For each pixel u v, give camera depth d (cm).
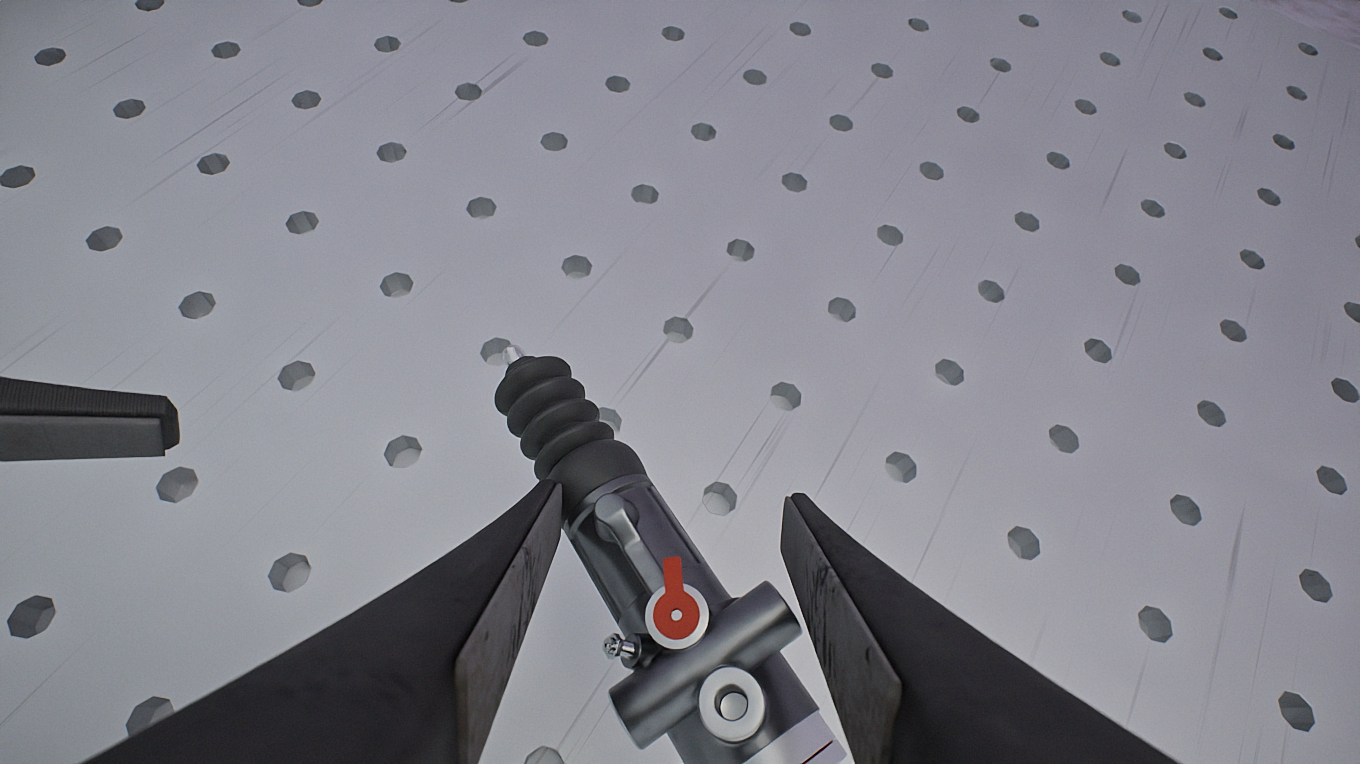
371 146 30.3
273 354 25.2
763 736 10.5
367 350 25.7
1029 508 25.7
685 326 28.4
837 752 10.8
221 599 21.3
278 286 26.5
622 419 25.6
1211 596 24.9
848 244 30.7
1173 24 41.6
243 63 31.7
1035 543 25.4
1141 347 29.9
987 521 25.3
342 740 5.5
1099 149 35.6
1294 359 30.5
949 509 25.4
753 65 35.6
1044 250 31.9
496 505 23.6
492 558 9.3
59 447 9.2
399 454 25.2
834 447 26.0
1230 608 24.8
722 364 27.1
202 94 30.6
